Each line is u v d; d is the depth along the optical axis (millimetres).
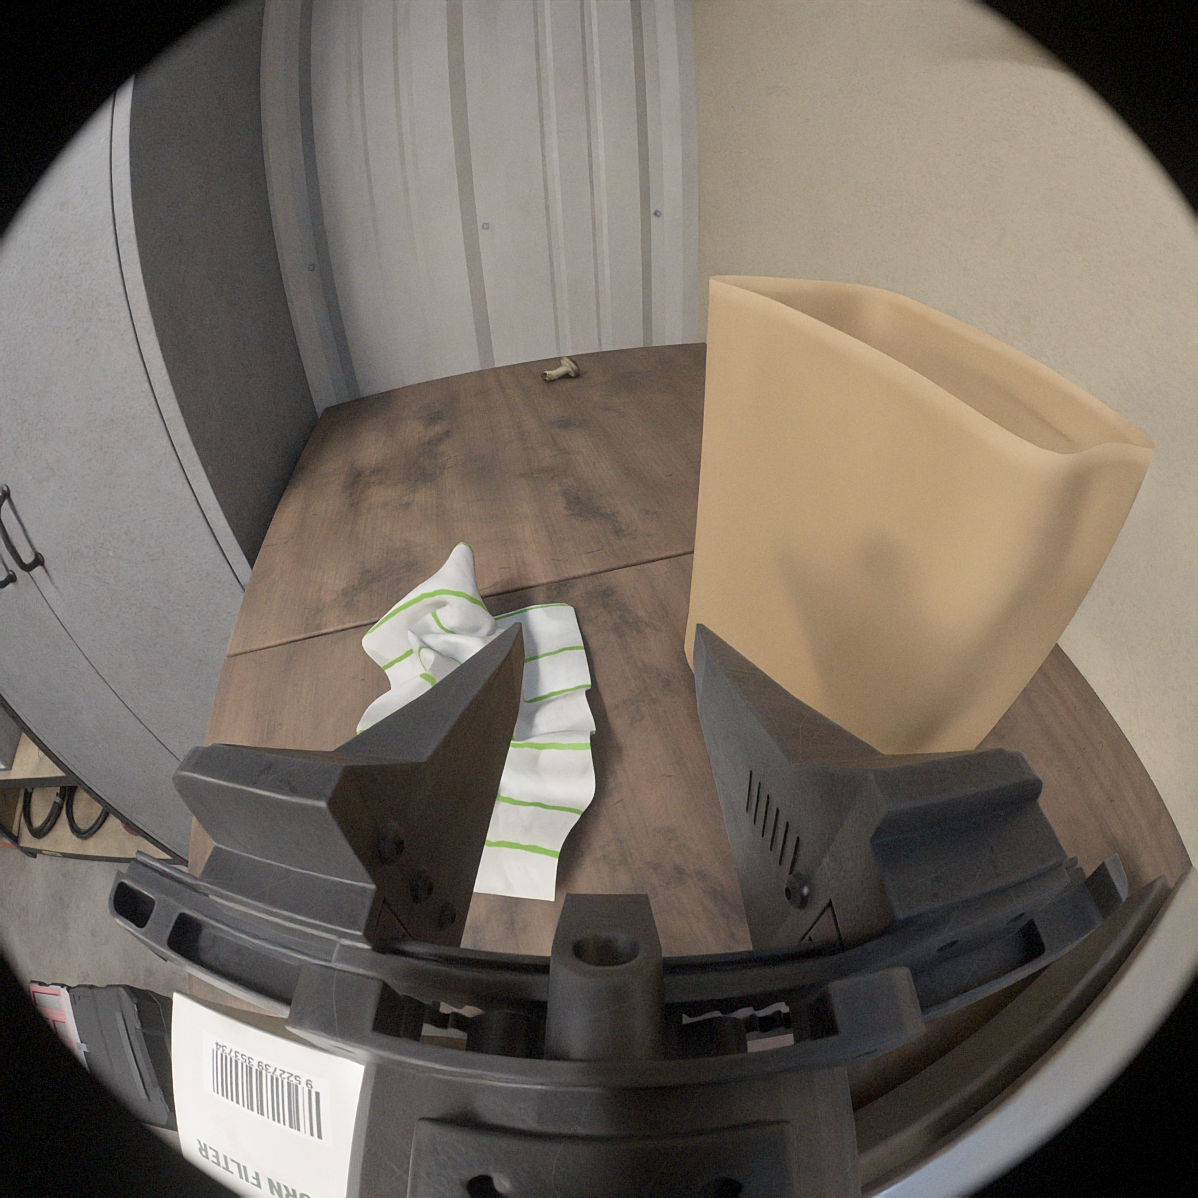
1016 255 258
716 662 104
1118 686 263
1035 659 154
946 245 327
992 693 163
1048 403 138
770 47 363
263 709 323
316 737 308
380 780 59
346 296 689
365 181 566
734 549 238
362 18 324
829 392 137
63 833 826
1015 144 186
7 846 690
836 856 56
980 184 250
